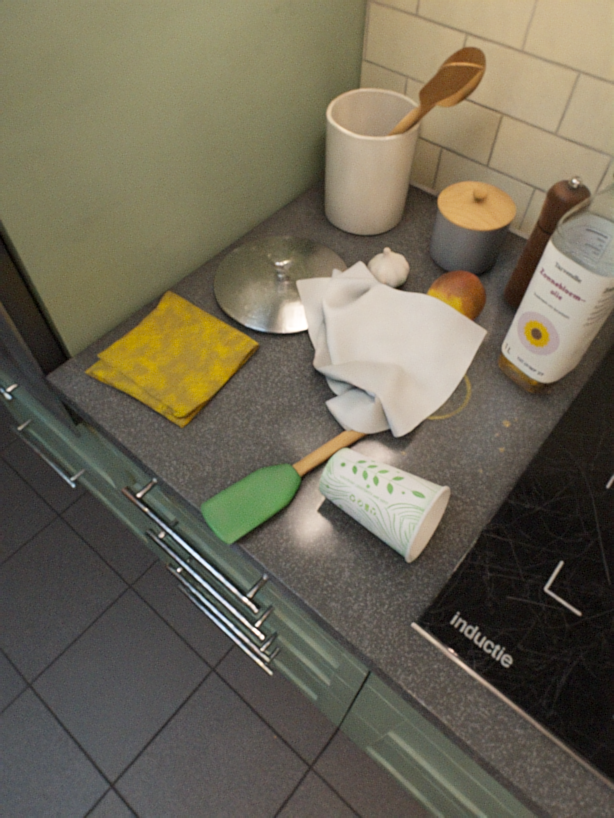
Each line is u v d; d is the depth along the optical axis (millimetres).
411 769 872
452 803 823
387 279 749
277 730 1268
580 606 526
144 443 631
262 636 739
